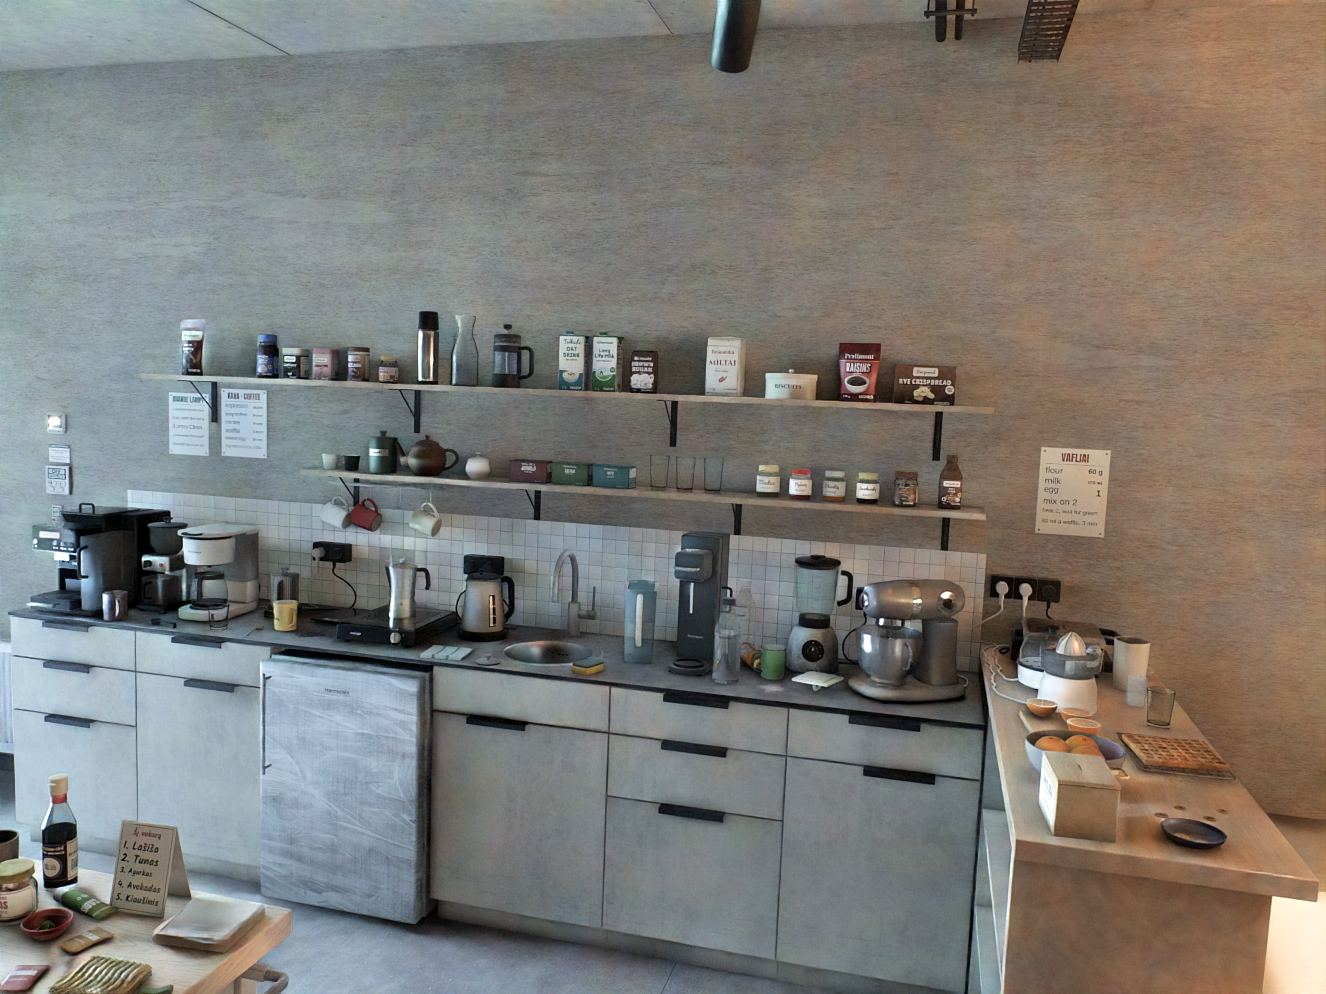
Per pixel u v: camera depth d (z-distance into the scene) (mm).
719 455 3590
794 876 3047
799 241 3456
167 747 3599
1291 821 2633
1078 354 3260
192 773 3581
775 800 3042
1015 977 1927
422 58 3750
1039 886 1901
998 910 2260
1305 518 3132
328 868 3383
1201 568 3220
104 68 4107
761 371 3527
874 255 3397
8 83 4235
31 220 4263
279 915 1736
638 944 3264
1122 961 1874
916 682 3137
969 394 3356
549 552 3779
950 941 2943
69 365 4275
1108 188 3196
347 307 3916
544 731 3217
